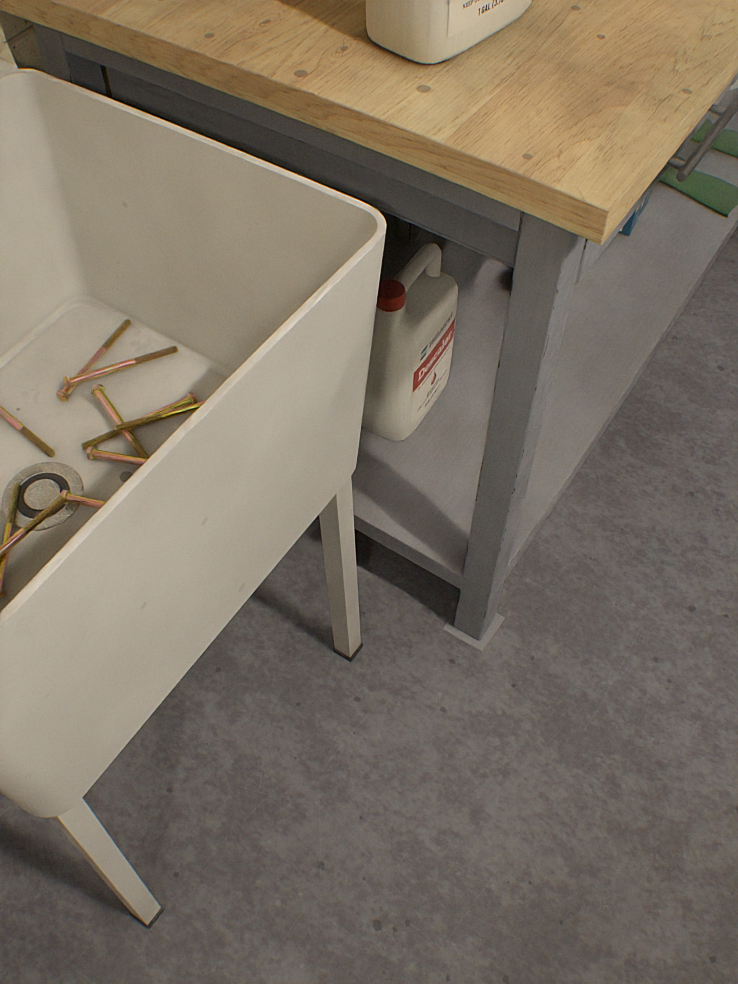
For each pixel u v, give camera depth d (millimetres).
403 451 1537
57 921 1281
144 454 1041
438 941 1274
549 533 1652
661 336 1689
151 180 963
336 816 1374
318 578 1600
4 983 1232
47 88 956
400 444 1545
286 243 911
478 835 1359
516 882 1320
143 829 1359
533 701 1477
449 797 1391
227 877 1322
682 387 1844
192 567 816
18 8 1005
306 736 1443
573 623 1554
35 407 1095
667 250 1821
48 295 1155
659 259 1805
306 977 1246
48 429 1077
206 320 1079
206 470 742
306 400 845
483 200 874
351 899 1306
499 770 1414
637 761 1421
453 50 878
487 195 827
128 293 1136
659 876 1323
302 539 1642
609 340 1680
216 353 1113
